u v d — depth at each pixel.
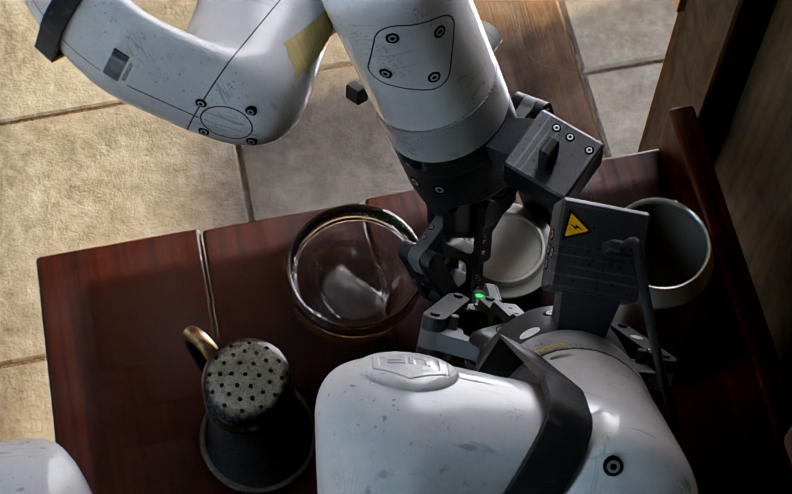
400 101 0.838
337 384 0.597
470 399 0.591
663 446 0.588
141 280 1.027
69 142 1.956
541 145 0.858
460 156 0.873
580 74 2.004
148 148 1.952
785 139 0.970
